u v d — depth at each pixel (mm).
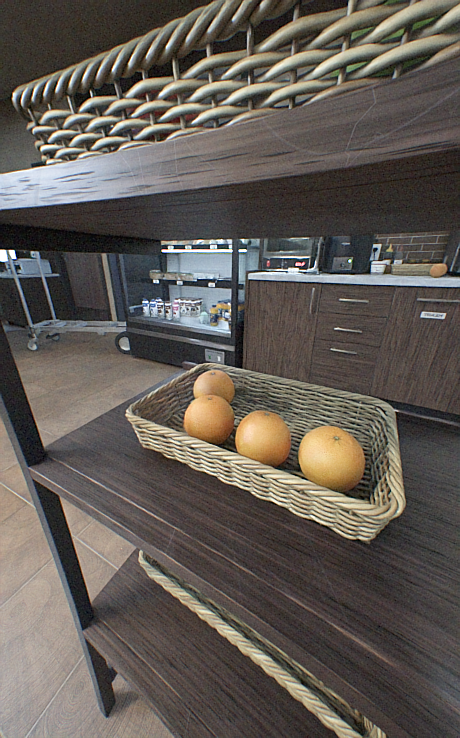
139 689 455
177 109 164
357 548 267
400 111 82
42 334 3596
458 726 178
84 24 2352
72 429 1642
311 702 401
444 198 142
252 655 459
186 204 153
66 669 719
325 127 91
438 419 449
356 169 92
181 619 531
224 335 2128
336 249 1835
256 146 103
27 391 2096
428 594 235
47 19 2342
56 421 1720
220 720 429
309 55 129
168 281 2486
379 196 133
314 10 1830
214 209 167
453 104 78
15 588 879
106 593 570
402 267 1851
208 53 146
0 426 1672
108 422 460
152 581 589
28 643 764
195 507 306
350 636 209
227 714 434
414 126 82
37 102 205
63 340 3355
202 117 161
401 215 194
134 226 269
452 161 88
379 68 123
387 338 1690
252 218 204
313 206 157
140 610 544
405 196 134
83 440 415
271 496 303
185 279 2447
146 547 272
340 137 90
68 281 4129
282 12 129
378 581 242
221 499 316
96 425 452
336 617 218
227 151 108
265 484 294
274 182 107
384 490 285
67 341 3318
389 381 1771
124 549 979
